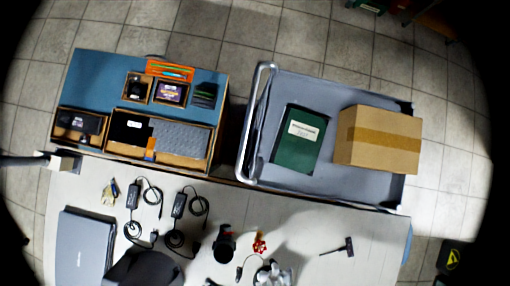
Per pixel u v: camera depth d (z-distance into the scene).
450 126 1.678
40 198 1.473
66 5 1.574
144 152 0.754
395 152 0.679
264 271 0.740
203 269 0.790
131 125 0.741
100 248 0.744
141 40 1.587
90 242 0.743
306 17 1.665
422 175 1.636
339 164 0.799
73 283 0.728
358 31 1.682
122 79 0.768
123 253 0.777
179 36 1.604
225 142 1.572
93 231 0.747
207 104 0.770
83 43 1.563
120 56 0.773
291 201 0.822
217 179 1.341
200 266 0.790
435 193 1.633
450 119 1.682
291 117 0.779
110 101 0.761
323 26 1.668
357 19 1.689
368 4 1.608
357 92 0.820
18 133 1.491
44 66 1.535
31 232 1.448
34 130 1.501
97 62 0.767
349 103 0.816
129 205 0.764
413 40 1.708
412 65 1.691
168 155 0.757
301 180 0.789
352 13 1.690
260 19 1.644
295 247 0.812
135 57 0.776
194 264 0.789
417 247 1.598
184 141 0.747
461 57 1.735
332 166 0.798
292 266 0.807
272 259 0.765
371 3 1.666
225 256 0.689
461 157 1.668
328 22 1.673
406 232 0.838
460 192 1.648
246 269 0.798
